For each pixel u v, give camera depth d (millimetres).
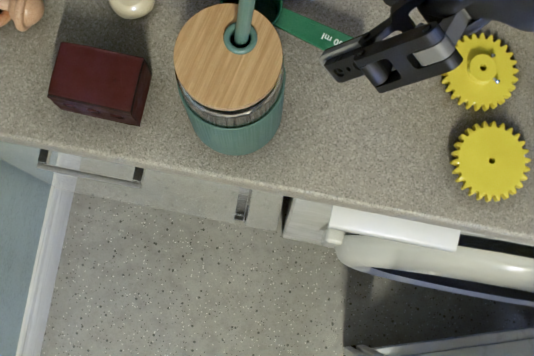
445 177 747
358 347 1555
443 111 754
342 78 504
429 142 751
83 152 769
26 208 1431
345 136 756
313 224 1221
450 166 748
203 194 1117
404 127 754
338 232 1151
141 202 1447
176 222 1661
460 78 746
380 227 884
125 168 1003
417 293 1625
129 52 773
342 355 1619
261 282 1641
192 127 763
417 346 1478
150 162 762
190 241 1656
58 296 1657
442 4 438
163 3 776
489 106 752
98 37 776
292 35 767
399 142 753
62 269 1662
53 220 1575
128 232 1664
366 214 884
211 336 1635
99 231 1667
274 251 1646
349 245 1123
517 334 1472
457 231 877
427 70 437
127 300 1650
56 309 1655
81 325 1649
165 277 1651
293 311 1633
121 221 1667
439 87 756
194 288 1646
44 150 883
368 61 455
